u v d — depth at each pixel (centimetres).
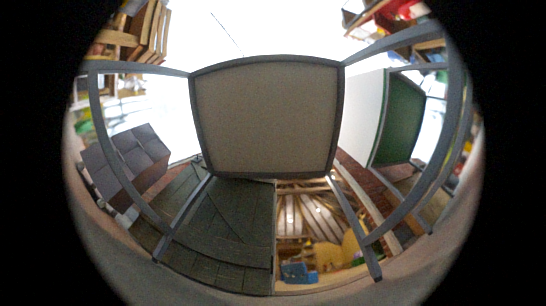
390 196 68.2
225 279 27.5
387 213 58.0
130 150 32.0
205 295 11.3
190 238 39.1
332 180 70.9
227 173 83.6
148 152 45.1
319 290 25.8
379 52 17.4
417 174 66.1
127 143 30.6
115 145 21.5
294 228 398.4
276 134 70.3
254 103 61.3
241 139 72.7
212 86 55.4
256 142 73.4
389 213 57.0
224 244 44.5
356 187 103.1
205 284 22.3
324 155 76.4
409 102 47.6
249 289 25.6
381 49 15.2
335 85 53.0
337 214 339.9
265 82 55.2
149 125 51.6
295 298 20.4
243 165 82.8
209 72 49.8
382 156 78.4
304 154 76.6
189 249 34.4
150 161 44.5
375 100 63.1
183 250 32.0
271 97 59.4
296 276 72.3
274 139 72.0
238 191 89.0
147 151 44.6
